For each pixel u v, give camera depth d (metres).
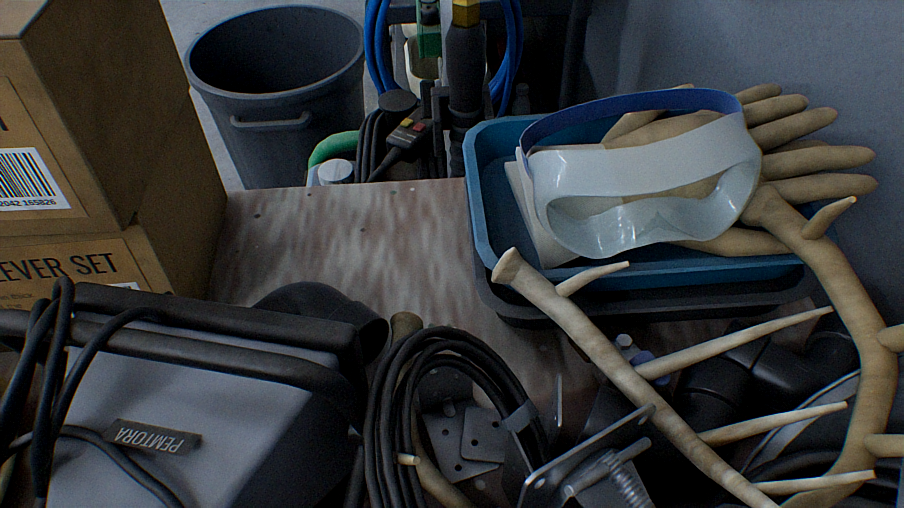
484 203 0.548
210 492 0.337
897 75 0.550
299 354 0.371
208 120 2.032
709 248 0.478
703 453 0.372
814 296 0.692
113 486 0.342
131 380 0.371
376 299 0.564
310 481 0.400
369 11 1.005
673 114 0.605
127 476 0.344
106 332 0.328
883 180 0.575
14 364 0.529
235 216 0.641
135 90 0.449
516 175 0.563
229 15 2.495
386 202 0.648
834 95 0.637
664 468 0.419
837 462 0.343
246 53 1.633
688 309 0.499
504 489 0.437
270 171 1.518
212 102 1.420
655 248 0.535
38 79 0.348
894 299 0.570
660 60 1.111
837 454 0.368
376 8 1.002
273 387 0.362
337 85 1.395
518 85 1.679
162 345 0.325
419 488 0.342
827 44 0.643
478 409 0.482
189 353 0.323
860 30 0.593
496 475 0.454
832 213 0.403
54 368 0.324
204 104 2.092
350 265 0.592
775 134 0.508
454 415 0.483
